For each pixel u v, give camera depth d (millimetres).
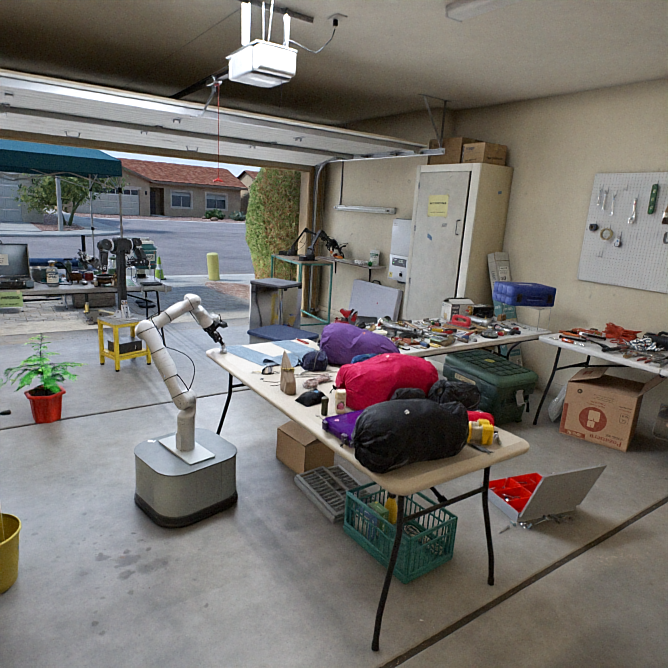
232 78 3056
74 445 3327
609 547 2627
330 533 2596
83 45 3972
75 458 3166
